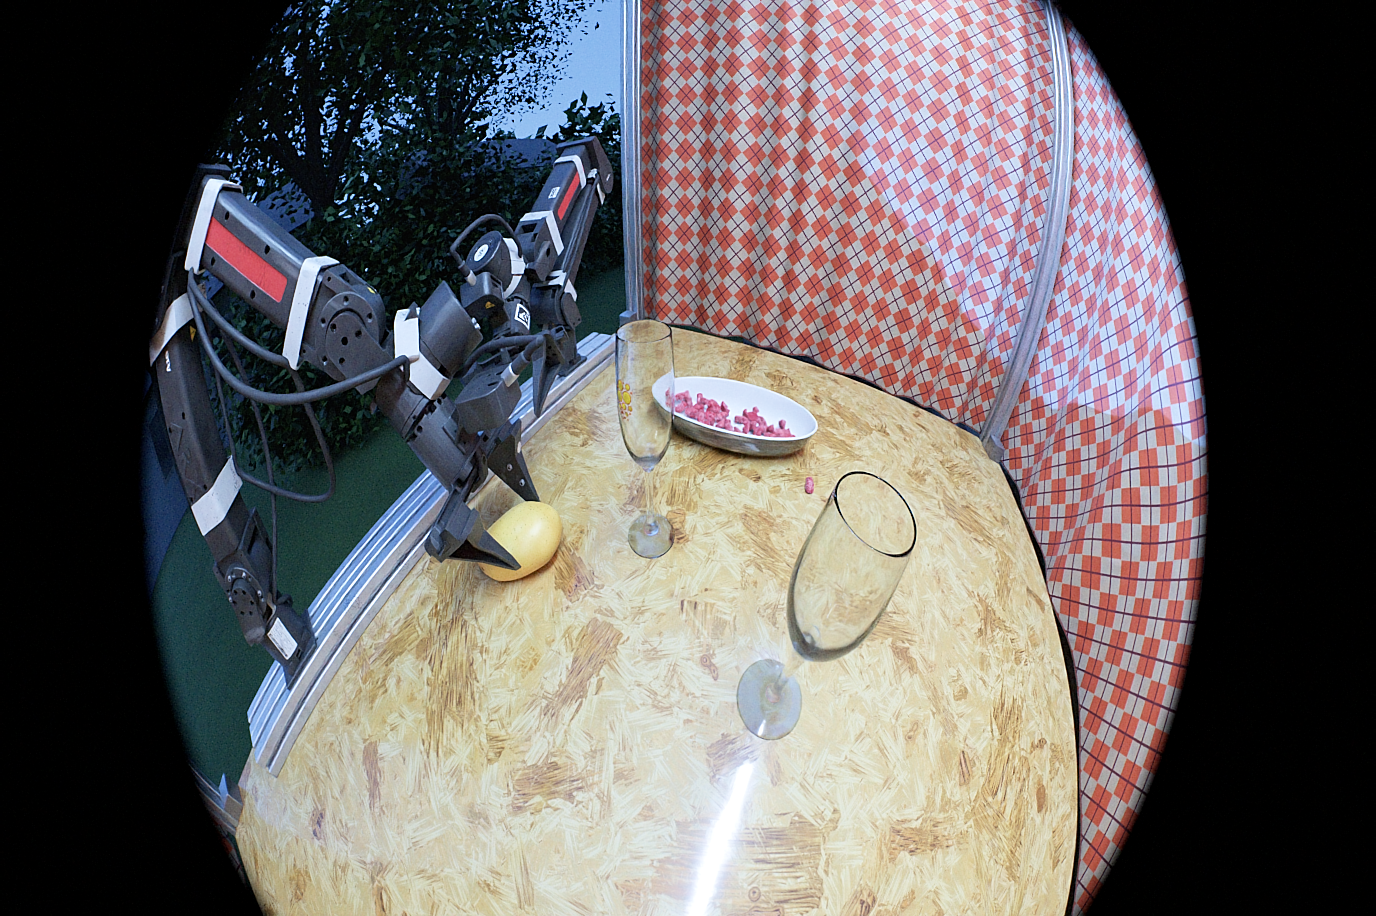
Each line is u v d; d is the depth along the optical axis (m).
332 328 0.134
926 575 0.334
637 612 0.317
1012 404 0.455
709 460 0.476
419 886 0.114
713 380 0.547
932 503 0.420
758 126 0.519
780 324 0.731
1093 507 0.195
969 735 0.196
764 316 0.732
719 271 0.723
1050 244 0.253
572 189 0.452
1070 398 0.272
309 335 0.125
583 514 0.402
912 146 0.386
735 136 0.535
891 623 0.297
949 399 0.589
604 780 0.212
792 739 0.233
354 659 0.230
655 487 0.437
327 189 1.448
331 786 0.130
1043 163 0.199
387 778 0.166
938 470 0.477
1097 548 0.174
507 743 0.220
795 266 0.636
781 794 0.203
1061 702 0.163
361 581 0.258
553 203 0.417
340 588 0.245
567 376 0.563
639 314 0.837
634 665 0.280
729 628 0.306
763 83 0.458
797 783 0.207
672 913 0.145
